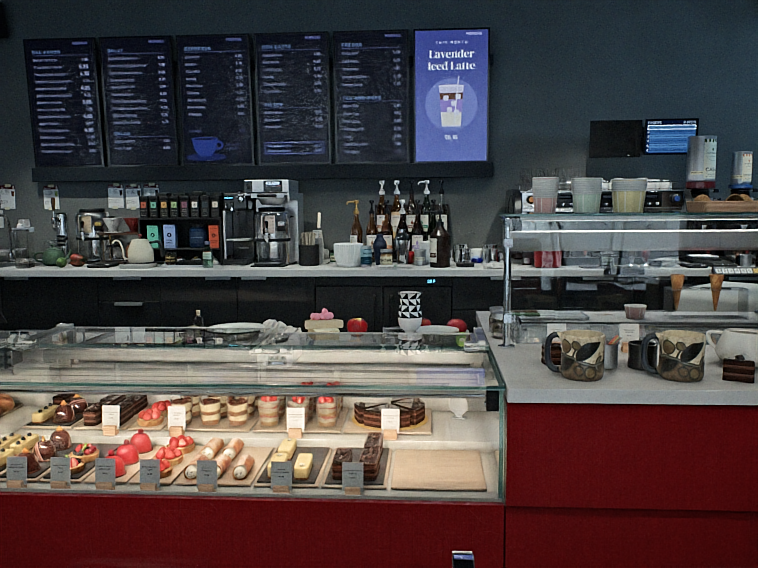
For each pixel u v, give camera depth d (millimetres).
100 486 1728
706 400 1540
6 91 4721
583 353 1610
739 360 1600
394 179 4607
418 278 3919
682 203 3999
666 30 4390
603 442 1574
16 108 4729
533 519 1617
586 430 1574
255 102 4614
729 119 4422
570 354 1626
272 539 1667
